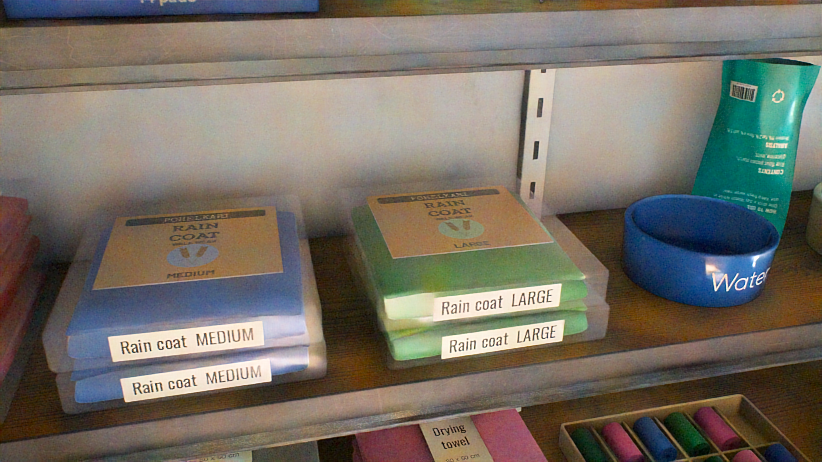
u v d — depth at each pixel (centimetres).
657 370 65.0
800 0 55.9
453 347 60.8
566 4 52.6
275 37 44.6
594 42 49.9
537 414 99.6
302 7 47.6
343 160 79.6
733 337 65.6
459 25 47.0
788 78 76.1
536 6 51.6
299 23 44.5
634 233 72.6
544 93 80.3
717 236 80.2
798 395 104.0
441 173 83.2
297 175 79.0
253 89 73.9
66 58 42.2
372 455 78.8
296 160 78.2
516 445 79.4
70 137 71.5
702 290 69.5
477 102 80.5
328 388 58.6
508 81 80.3
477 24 47.3
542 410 100.4
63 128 71.0
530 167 83.9
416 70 46.9
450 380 59.7
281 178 78.7
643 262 72.2
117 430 53.9
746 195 83.3
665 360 64.7
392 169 81.4
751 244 76.6
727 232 79.3
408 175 82.2
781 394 104.2
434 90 78.6
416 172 82.3
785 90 76.5
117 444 54.5
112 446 54.4
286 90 74.7
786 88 76.4
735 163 81.7
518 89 81.0
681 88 86.1
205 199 77.6
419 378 59.9
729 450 90.5
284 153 77.6
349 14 47.7
